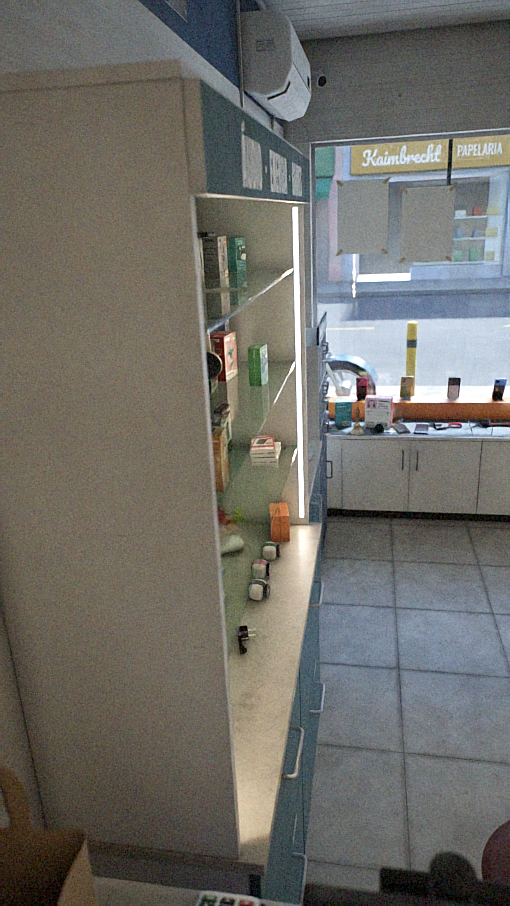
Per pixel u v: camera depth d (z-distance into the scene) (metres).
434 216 3.829
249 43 2.494
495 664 2.723
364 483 3.940
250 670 1.458
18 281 0.764
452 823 2.038
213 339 1.701
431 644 2.863
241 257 1.803
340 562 3.562
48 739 1.016
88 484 0.844
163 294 0.739
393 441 3.816
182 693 0.938
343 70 3.570
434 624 2.999
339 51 3.542
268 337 1.929
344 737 2.383
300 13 3.067
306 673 1.811
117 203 0.713
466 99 3.519
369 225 3.907
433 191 3.785
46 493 0.860
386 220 3.881
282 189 1.259
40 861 0.733
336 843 1.990
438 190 3.778
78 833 0.715
